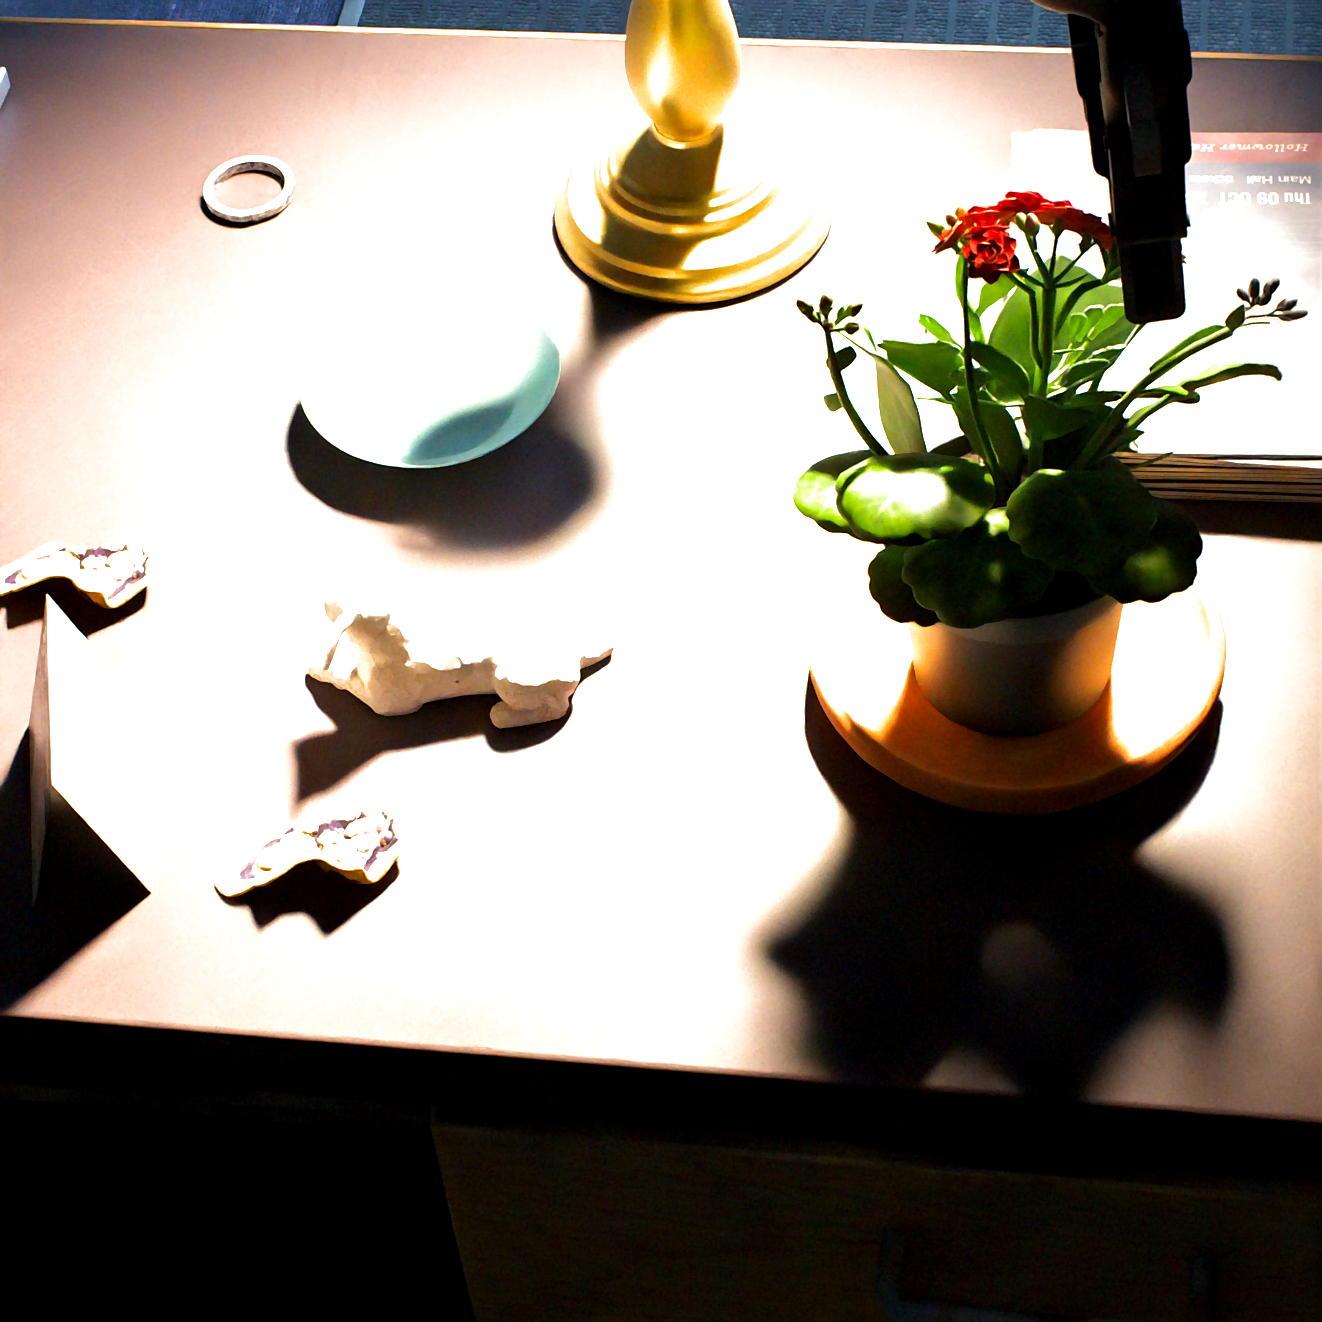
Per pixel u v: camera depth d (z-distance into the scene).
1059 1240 1.213
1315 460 1.315
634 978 1.201
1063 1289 1.240
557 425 1.403
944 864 1.225
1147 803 1.237
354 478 1.391
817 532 1.347
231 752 1.292
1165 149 1.023
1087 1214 1.195
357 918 1.231
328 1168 2.221
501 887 1.235
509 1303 1.316
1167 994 1.177
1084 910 1.206
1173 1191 1.175
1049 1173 1.183
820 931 1.209
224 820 1.269
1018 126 1.513
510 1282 1.302
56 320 1.476
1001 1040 1.170
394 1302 2.146
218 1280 2.168
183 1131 2.251
